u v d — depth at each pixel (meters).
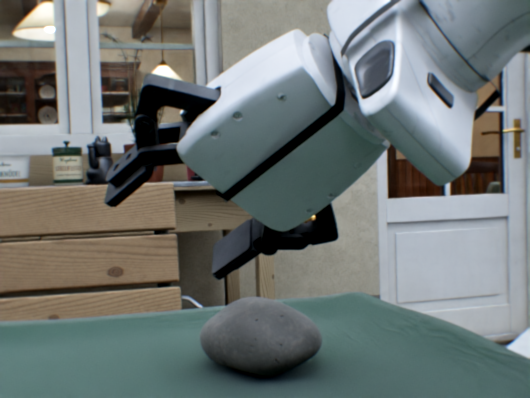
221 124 0.414
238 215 2.262
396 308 0.693
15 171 2.316
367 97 0.342
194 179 2.399
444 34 0.361
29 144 2.736
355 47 0.366
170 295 1.047
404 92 0.333
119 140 2.827
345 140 0.418
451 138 0.351
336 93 0.391
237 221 2.262
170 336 0.660
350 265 3.043
